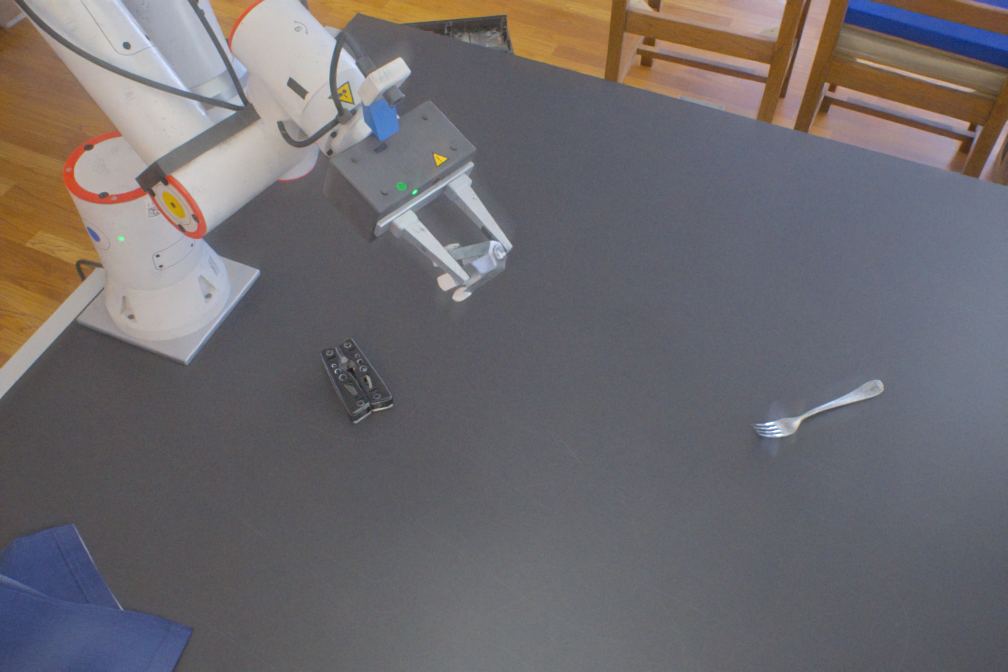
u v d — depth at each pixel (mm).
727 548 1043
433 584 1018
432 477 1096
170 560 1034
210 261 1209
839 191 1380
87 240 2484
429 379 1179
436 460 1109
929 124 2464
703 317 1239
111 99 907
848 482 1092
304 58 889
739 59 2947
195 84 1104
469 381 1177
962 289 1267
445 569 1028
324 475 1097
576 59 2947
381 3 3128
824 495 1082
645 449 1118
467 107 1494
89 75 900
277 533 1053
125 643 959
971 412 1150
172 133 917
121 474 1098
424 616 996
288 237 1325
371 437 1128
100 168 1080
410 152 889
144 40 915
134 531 1055
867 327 1229
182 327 1196
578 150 1433
